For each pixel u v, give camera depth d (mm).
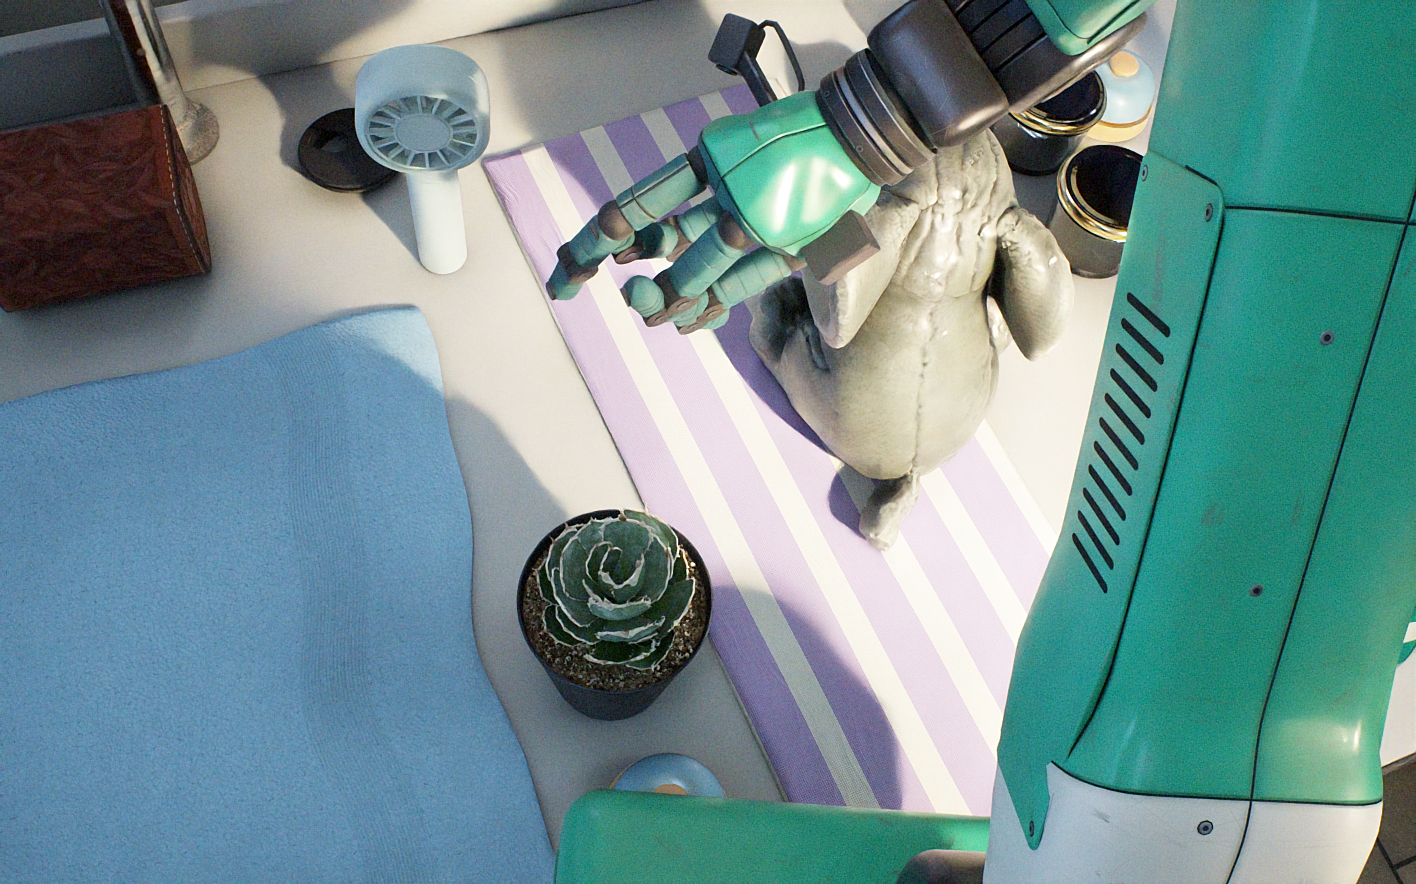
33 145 823
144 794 730
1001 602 839
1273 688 328
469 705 769
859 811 585
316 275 910
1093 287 971
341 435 848
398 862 726
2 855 706
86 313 878
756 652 806
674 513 845
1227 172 291
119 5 826
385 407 860
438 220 866
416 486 834
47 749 736
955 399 799
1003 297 782
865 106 584
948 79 572
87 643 767
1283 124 277
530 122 994
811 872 563
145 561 795
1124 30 548
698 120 1006
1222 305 295
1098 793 335
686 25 1058
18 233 791
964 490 876
